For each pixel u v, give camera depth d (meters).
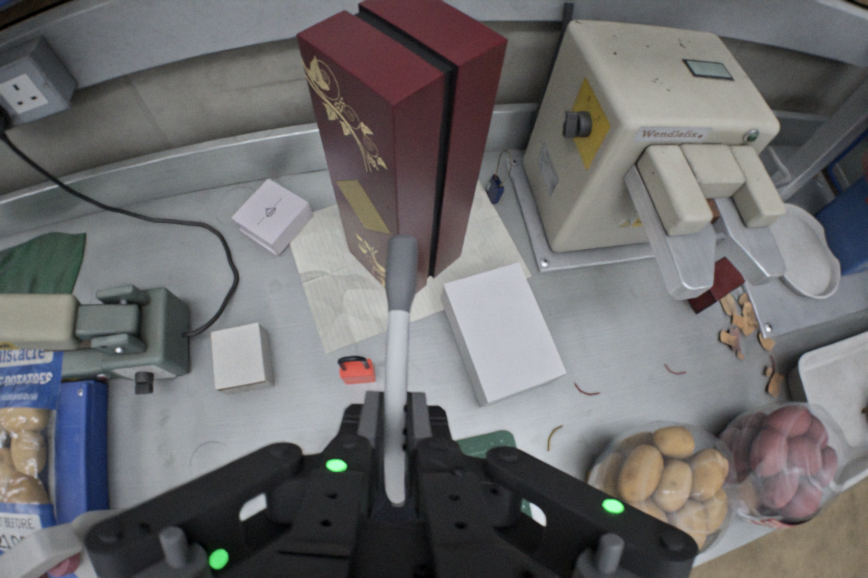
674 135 0.379
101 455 0.475
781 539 1.196
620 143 0.388
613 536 0.080
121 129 0.532
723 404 0.540
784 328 0.575
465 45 0.281
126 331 0.446
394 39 0.289
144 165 0.561
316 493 0.086
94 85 0.451
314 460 0.115
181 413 0.518
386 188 0.354
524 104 0.610
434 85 0.270
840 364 0.560
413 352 0.560
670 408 0.538
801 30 0.466
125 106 0.498
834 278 0.599
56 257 0.595
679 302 0.596
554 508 0.093
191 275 0.591
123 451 0.494
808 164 0.554
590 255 0.611
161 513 0.079
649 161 0.391
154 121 0.538
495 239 0.623
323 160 0.640
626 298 0.596
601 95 0.393
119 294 0.446
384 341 0.564
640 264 0.618
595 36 0.408
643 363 0.561
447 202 0.434
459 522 0.080
